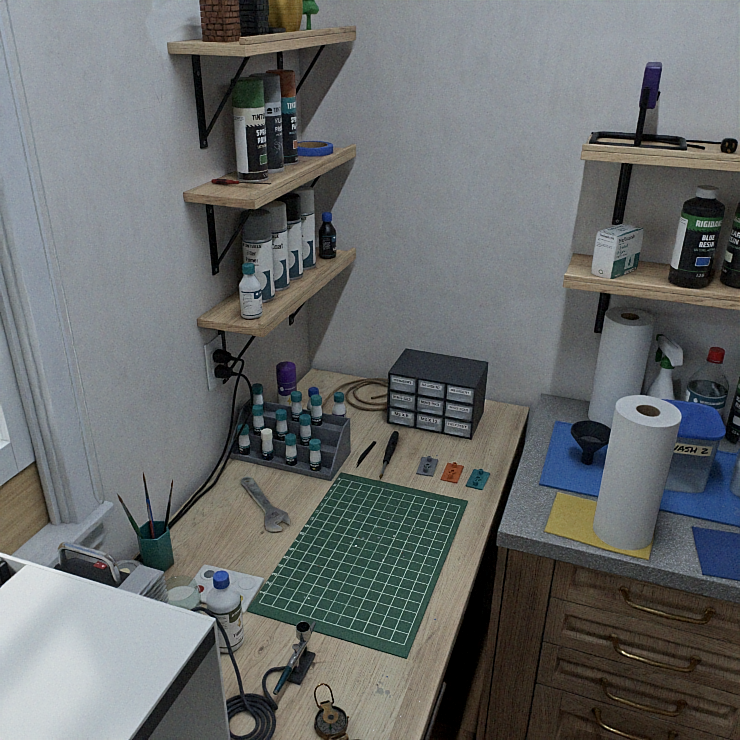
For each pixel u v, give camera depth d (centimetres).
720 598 134.7
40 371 113.9
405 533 151.5
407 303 199.7
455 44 166.9
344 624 129.7
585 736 167.5
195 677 94.0
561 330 187.8
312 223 178.8
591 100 162.2
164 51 130.6
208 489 163.9
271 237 159.7
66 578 93.8
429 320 199.6
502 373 198.9
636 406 133.6
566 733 169.7
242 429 166.8
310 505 159.9
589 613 151.6
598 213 172.2
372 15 170.3
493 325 193.7
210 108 147.6
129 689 79.1
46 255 105.5
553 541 142.8
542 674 163.6
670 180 163.7
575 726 167.3
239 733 110.8
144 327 138.8
